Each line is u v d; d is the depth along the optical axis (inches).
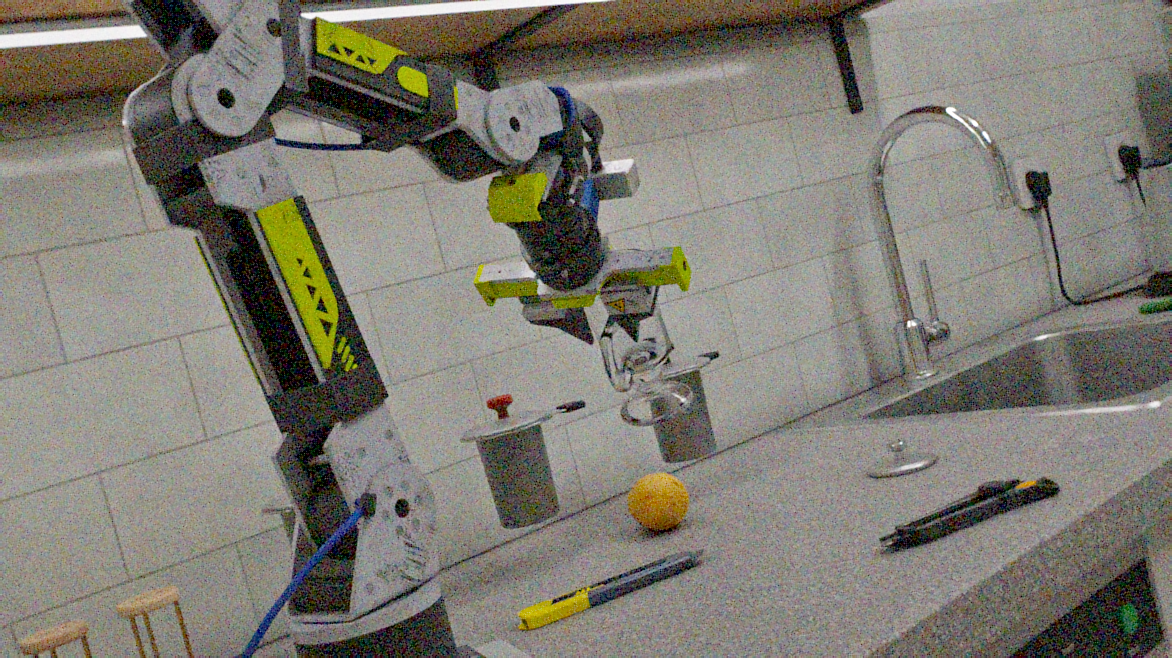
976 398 63.27
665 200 57.51
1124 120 85.59
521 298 39.53
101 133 41.64
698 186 58.96
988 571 30.43
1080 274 79.54
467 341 49.76
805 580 33.75
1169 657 37.91
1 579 38.09
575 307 37.84
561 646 33.63
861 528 37.61
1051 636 32.98
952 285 70.74
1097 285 80.69
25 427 39.04
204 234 27.64
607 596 36.94
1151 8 90.10
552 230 35.52
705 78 60.15
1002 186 57.09
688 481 52.67
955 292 70.84
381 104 32.75
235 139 26.23
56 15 32.39
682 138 58.68
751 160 61.49
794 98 64.10
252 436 43.66
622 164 38.69
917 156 70.14
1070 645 33.49
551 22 49.32
